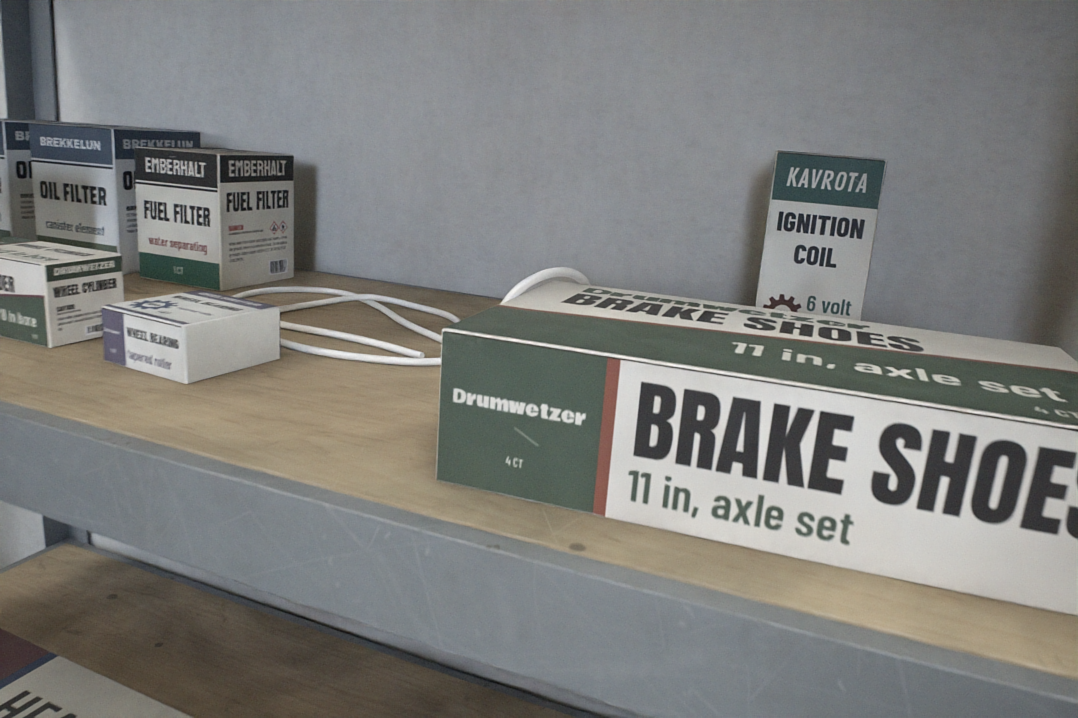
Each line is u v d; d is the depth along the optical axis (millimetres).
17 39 942
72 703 769
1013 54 599
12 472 413
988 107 613
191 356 468
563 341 339
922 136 634
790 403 306
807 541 315
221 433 401
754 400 310
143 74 911
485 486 357
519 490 352
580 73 726
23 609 949
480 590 317
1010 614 287
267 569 358
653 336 360
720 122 690
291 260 807
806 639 271
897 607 288
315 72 827
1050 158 604
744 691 284
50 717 748
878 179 526
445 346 348
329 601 348
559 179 754
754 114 678
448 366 350
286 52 835
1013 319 637
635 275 746
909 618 281
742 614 279
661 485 330
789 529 316
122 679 847
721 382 312
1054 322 626
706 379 314
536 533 324
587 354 328
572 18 718
